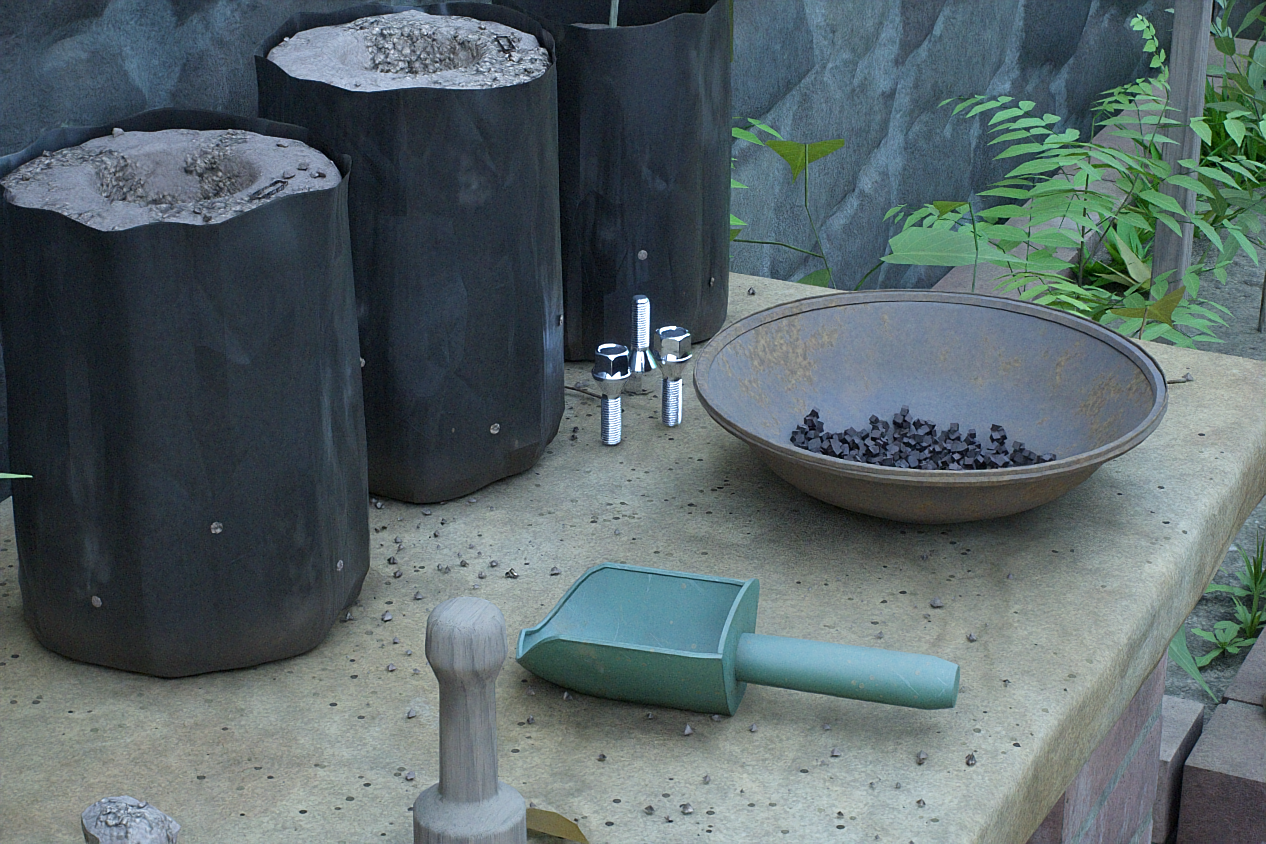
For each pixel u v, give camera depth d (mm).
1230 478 1666
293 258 1373
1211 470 1669
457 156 1544
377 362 1582
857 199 2960
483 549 1571
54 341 1371
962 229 2343
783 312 1703
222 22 1829
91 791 1340
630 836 1309
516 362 1610
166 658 1419
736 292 1919
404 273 1560
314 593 1439
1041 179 3541
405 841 1304
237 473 1388
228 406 1373
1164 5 3900
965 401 1704
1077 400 1669
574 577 1542
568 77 1727
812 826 1317
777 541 1582
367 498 1481
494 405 1603
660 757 1373
